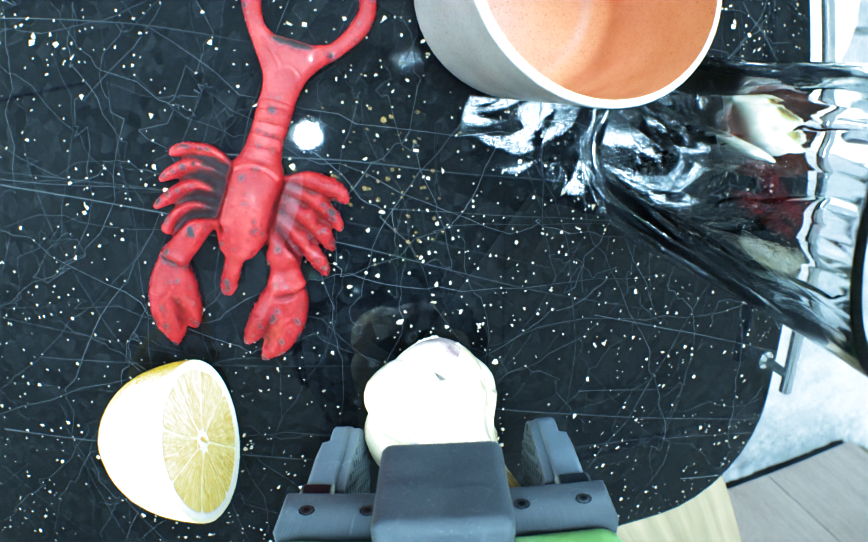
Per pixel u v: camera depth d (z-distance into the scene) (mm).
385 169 220
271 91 195
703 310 279
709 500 556
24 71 174
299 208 212
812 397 1809
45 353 209
